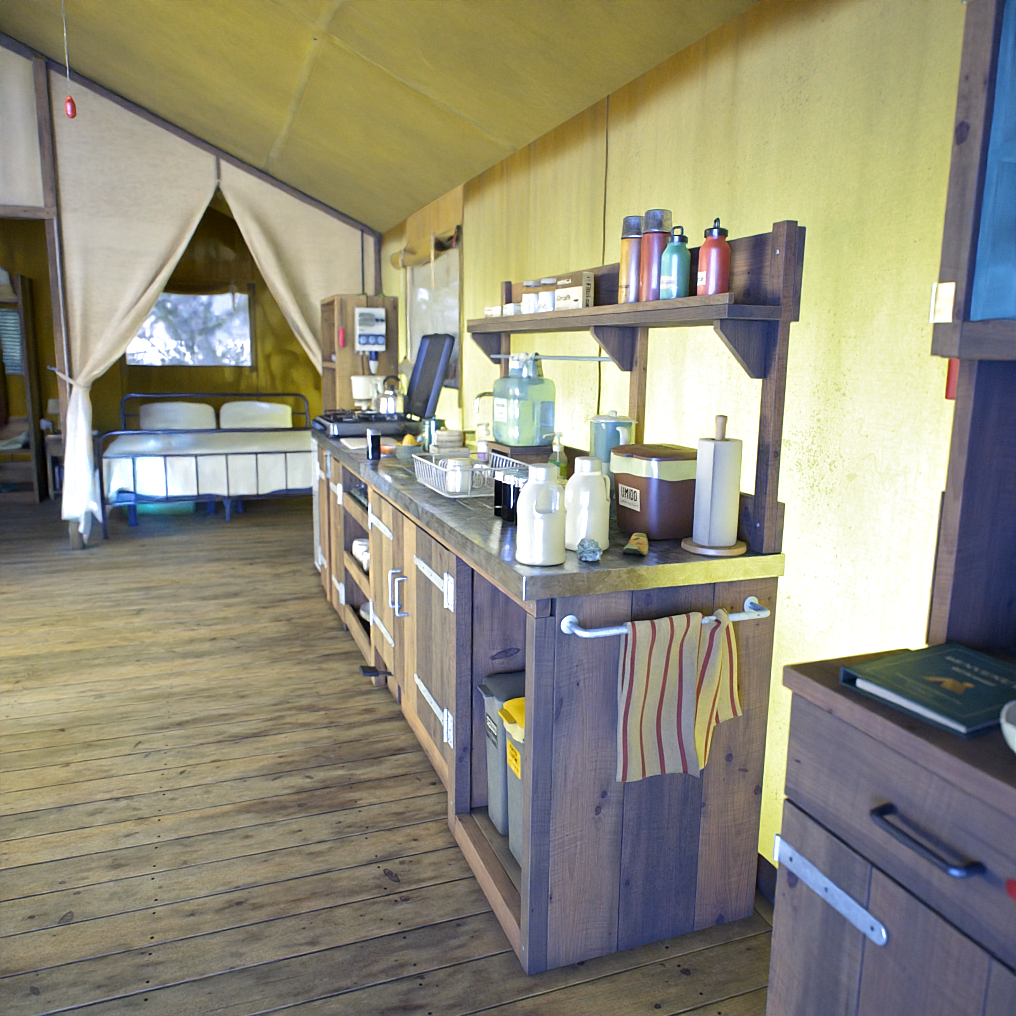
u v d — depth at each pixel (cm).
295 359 795.6
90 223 507.6
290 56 330.3
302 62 331.2
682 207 221.8
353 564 356.6
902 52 152.7
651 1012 165.5
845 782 104.6
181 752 269.0
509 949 182.4
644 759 166.6
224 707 303.4
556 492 163.0
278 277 544.6
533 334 324.1
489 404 376.1
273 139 446.1
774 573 177.8
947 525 117.1
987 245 108.6
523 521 164.9
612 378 264.8
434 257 435.1
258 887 202.0
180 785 248.6
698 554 176.6
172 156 516.9
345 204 528.5
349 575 382.8
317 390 807.5
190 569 491.3
